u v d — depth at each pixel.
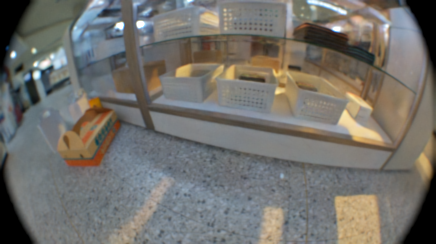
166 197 0.376
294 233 0.249
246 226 0.295
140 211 0.319
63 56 6.000
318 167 0.438
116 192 0.359
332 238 0.189
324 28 0.288
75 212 0.225
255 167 0.481
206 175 0.459
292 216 0.298
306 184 0.385
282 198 0.358
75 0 1.392
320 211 0.284
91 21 0.487
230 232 0.283
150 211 0.325
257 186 0.410
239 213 0.333
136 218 0.295
